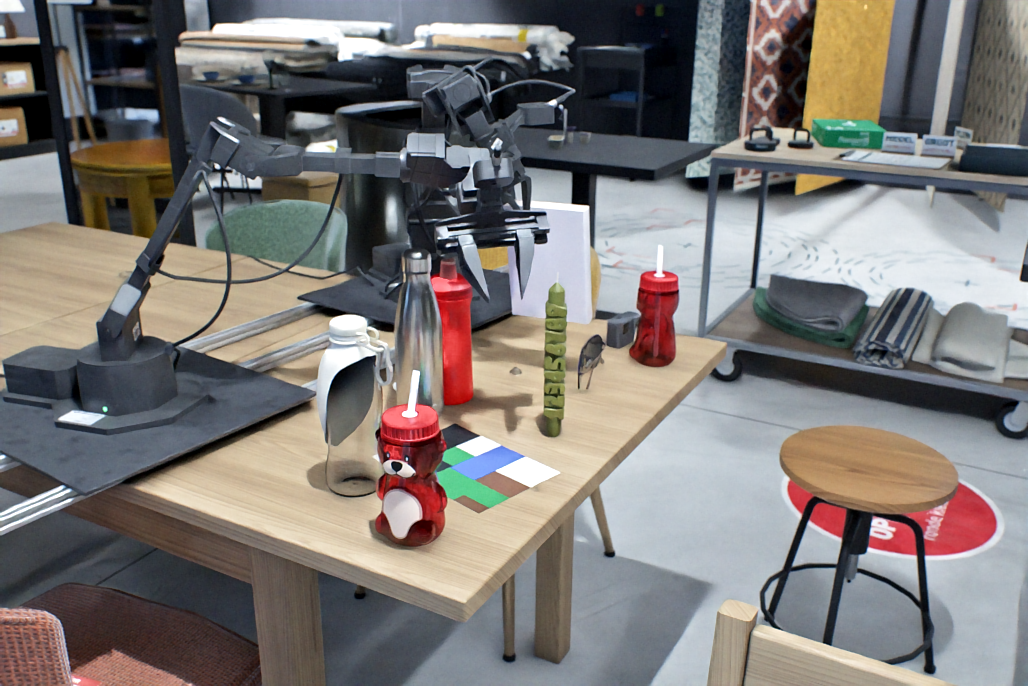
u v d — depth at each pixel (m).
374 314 1.782
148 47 2.493
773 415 3.267
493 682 2.002
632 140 4.014
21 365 1.386
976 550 2.489
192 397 1.396
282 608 1.196
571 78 8.002
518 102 8.307
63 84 2.694
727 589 2.319
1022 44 5.420
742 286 4.676
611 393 1.513
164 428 1.318
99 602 1.478
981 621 2.210
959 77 6.615
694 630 2.170
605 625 2.184
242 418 1.351
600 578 2.357
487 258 2.312
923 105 6.776
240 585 2.317
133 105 2.584
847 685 0.808
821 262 5.100
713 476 2.855
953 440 3.097
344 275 2.117
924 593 1.971
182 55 8.059
